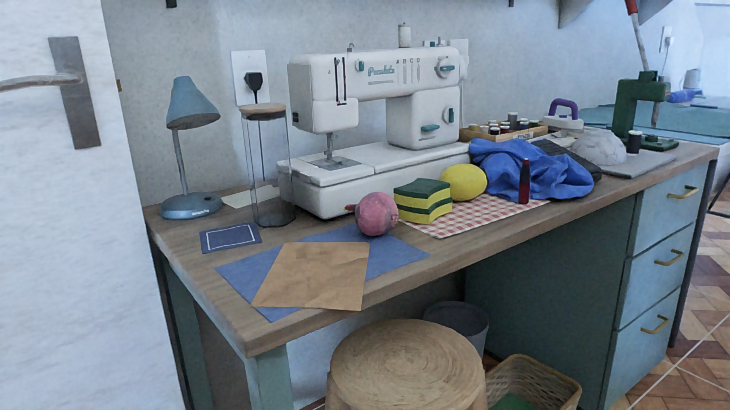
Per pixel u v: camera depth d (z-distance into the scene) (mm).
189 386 1058
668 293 1355
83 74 728
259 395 603
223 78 1046
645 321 1303
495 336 1571
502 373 1375
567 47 1758
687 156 1189
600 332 1246
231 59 1038
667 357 1600
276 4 1072
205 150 1065
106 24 889
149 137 988
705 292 1976
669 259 1286
